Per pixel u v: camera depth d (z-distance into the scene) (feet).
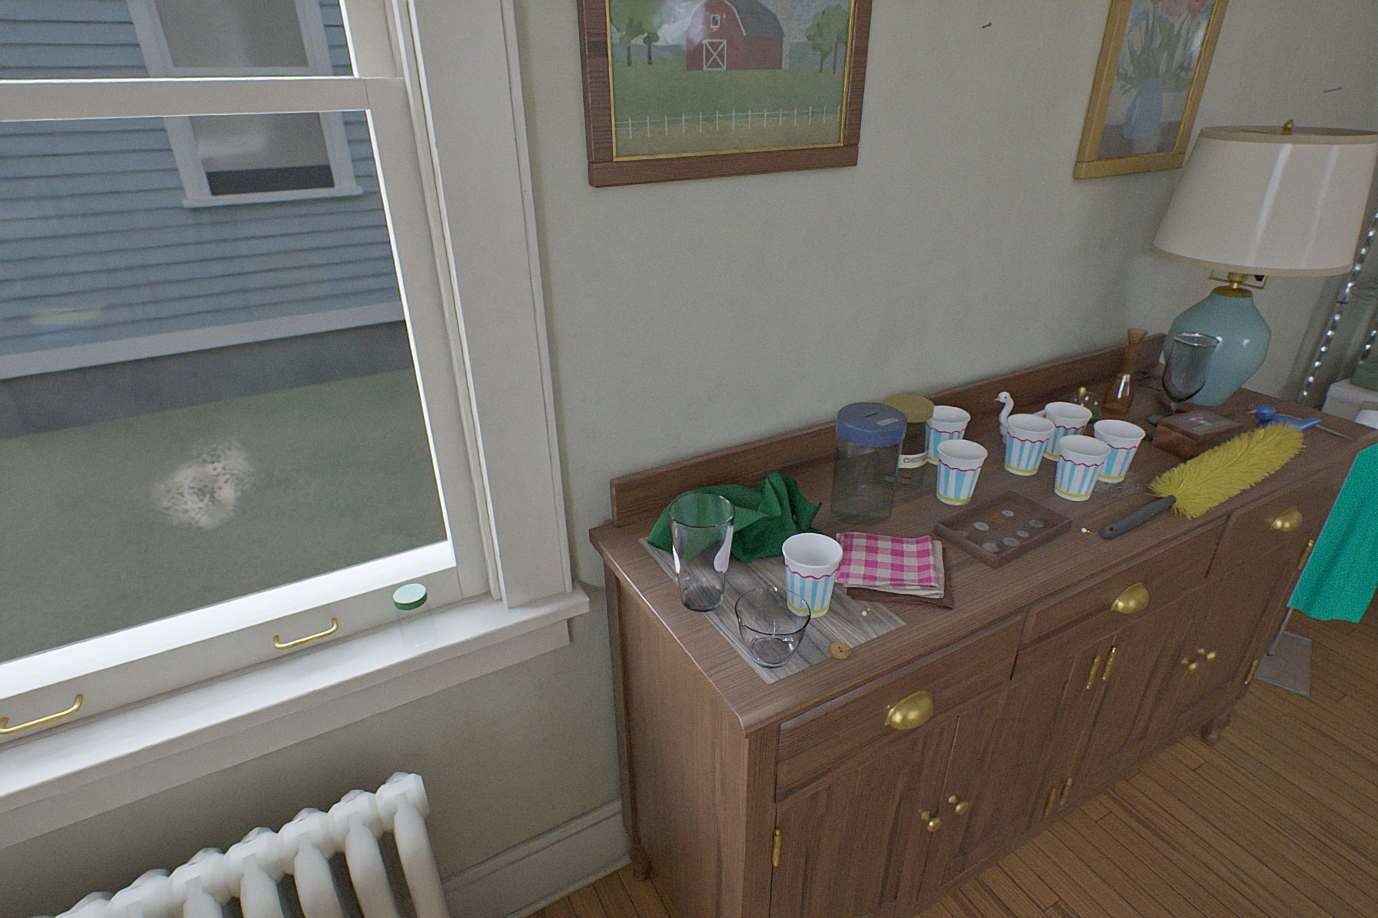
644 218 3.527
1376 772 6.035
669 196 3.544
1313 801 5.803
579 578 4.223
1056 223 4.982
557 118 3.151
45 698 3.218
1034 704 4.176
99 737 3.237
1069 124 4.661
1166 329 6.200
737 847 3.316
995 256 4.822
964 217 4.545
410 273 3.240
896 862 4.135
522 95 2.959
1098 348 5.825
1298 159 4.163
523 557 3.899
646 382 3.907
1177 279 5.974
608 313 3.637
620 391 3.852
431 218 3.112
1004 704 3.935
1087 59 4.510
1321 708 6.640
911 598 3.354
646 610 3.444
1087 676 4.324
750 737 2.929
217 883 3.127
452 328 3.335
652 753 4.207
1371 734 6.377
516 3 2.902
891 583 3.410
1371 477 5.976
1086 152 4.749
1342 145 4.100
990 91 4.242
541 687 4.419
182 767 3.453
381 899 3.353
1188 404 5.167
